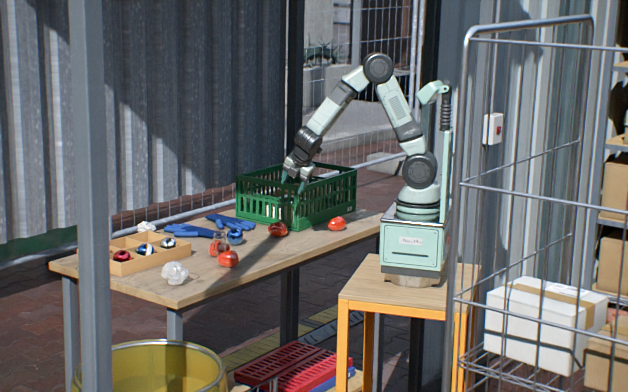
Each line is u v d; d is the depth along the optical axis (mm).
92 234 2133
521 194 2303
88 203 2121
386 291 3188
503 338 2406
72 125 3215
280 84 4086
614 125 5372
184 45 3593
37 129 3106
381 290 3197
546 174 4796
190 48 3600
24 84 3041
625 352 2308
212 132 3791
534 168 4660
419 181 3210
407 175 3213
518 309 2491
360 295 3145
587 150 5110
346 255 6178
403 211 3240
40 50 3086
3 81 2996
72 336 3244
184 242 3291
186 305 2891
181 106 3630
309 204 3677
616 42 5234
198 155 3726
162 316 5082
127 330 4891
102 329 2202
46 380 4318
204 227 3620
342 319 3167
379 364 3956
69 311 3219
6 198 3072
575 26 4674
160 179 3591
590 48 2144
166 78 3525
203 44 3652
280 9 4008
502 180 4422
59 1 3098
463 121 2360
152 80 3491
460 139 2369
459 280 3316
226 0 3716
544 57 4544
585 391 2717
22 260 5284
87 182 2110
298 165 3261
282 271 3328
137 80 3414
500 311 2392
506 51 4246
